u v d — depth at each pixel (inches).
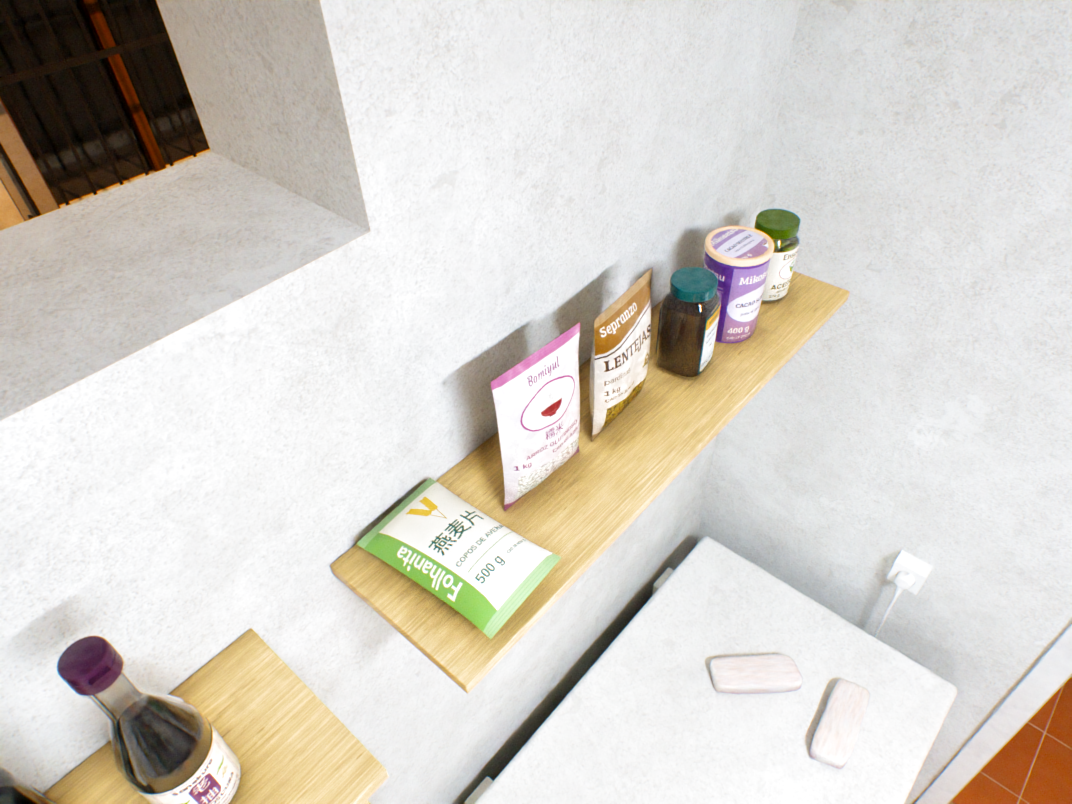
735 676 61.52
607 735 59.89
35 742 26.30
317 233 27.46
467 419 37.69
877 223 49.22
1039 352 46.87
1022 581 56.98
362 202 26.74
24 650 24.32
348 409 30.74
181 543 27.22
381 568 33.99
